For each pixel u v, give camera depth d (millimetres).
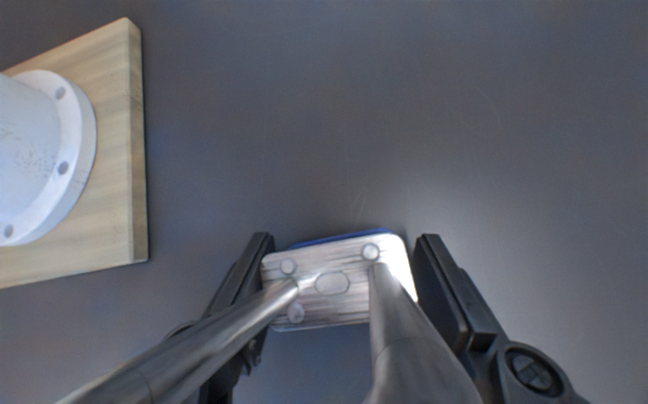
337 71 134
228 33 157
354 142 125
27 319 160
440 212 111
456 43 121
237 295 67
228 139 144
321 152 129
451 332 59
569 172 101
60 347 150
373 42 132
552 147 104
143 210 146
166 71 164
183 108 156
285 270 76
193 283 135
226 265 132
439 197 112
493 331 52
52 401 145
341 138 127
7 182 128
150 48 171
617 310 91
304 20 144
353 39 135
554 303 96
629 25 104
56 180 141
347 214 121
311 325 73
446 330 62
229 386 65
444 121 116
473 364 53
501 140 109
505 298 100
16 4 221
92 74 162
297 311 74
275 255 79
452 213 110
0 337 163
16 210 141
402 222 114
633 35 104
